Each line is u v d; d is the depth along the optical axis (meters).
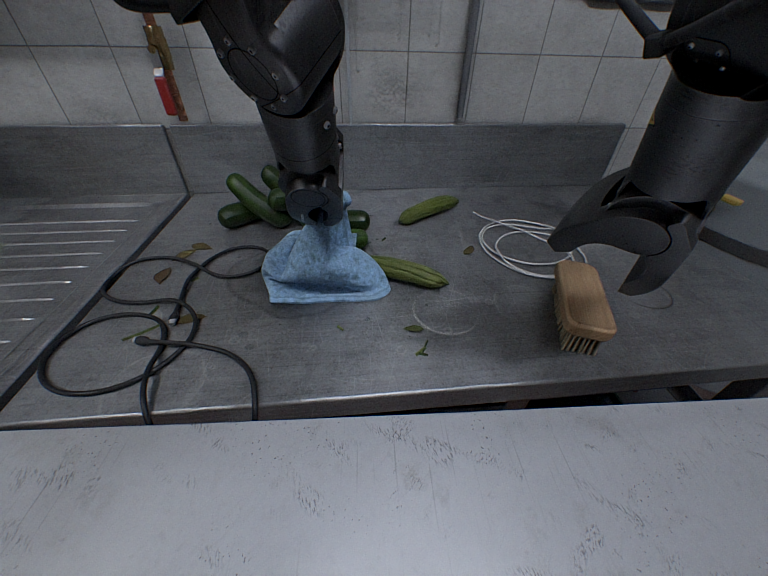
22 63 0.625
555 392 0.412
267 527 0.242
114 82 0.660
